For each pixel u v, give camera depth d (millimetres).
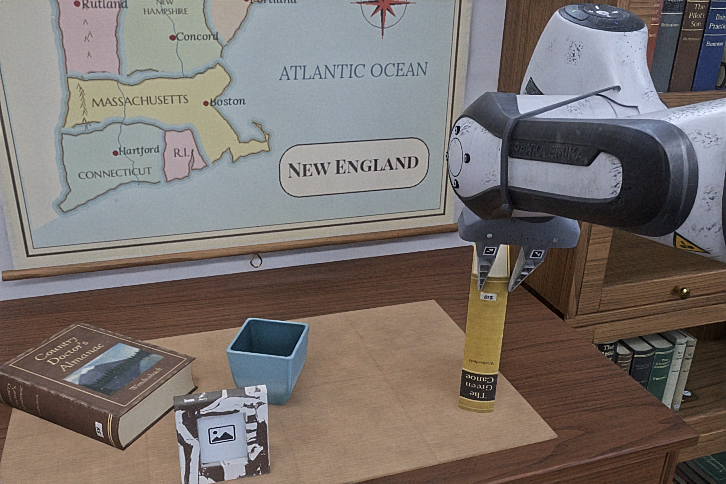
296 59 1123
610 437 847
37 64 1004
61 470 767
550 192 420
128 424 802
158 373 862
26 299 1146
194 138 1119
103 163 1089
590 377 968
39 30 988
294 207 1224
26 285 1151
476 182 500
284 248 1241
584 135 385
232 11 1062
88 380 844
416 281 1243
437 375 957
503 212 505
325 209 1246
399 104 1212
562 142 402
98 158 1083
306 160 1197
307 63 1131
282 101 1142
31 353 898
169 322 1086
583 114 499
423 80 1209
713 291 1246
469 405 880
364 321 1094
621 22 528
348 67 1156
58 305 1129
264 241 1232
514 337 1066
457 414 876
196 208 1167
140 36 1034
